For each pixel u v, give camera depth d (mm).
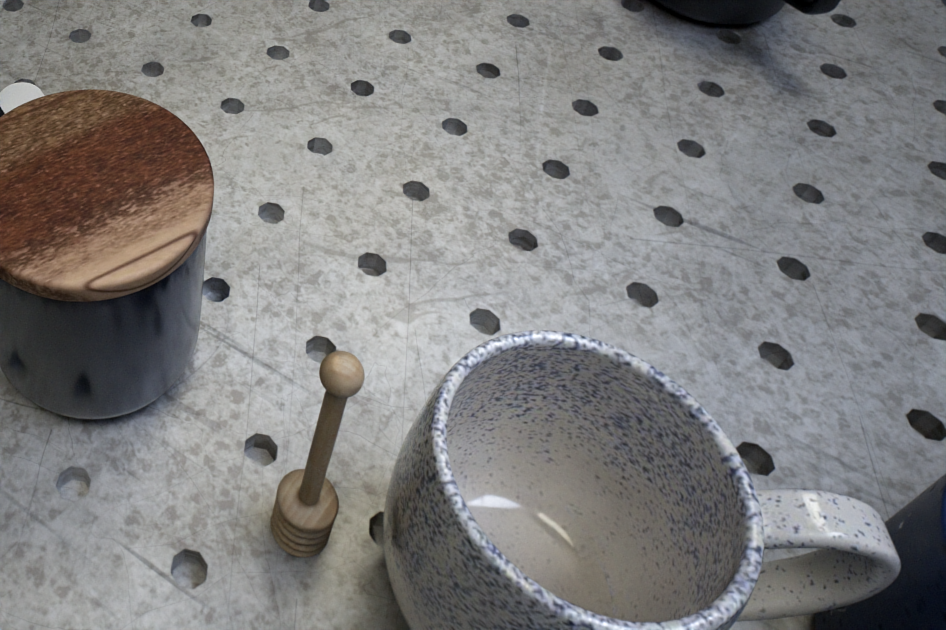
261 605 305
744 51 502
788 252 404
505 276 399
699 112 469
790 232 412
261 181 442
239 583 310
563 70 494
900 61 493
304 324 383
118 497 332
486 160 448
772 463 337
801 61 495
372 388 361
